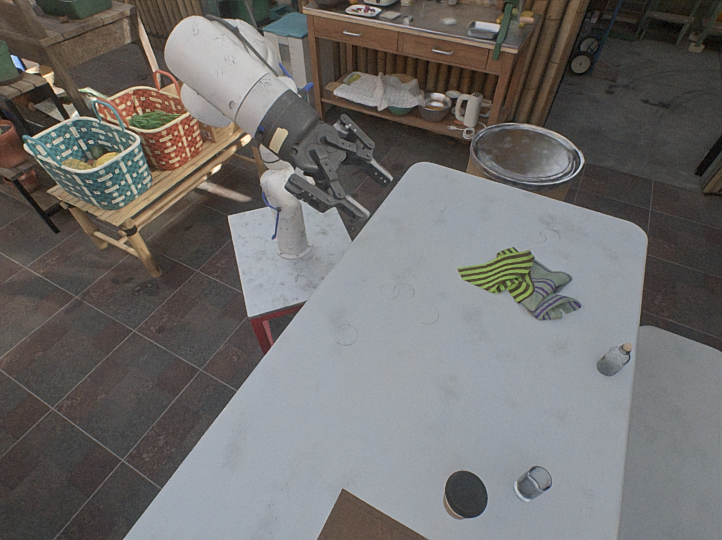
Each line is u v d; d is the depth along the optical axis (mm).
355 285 1018
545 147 1575
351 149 505
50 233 2199
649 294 1909
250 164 2613
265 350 1319
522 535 669
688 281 1960
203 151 2012
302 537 668
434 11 2181
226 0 4177
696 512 946
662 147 2722
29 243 2149
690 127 2887
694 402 1120
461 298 990
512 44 1878
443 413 803
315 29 2305
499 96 2064
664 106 3087
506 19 1836
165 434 1494
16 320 1828
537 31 2237
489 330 929
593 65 3337
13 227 2231
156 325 1807
